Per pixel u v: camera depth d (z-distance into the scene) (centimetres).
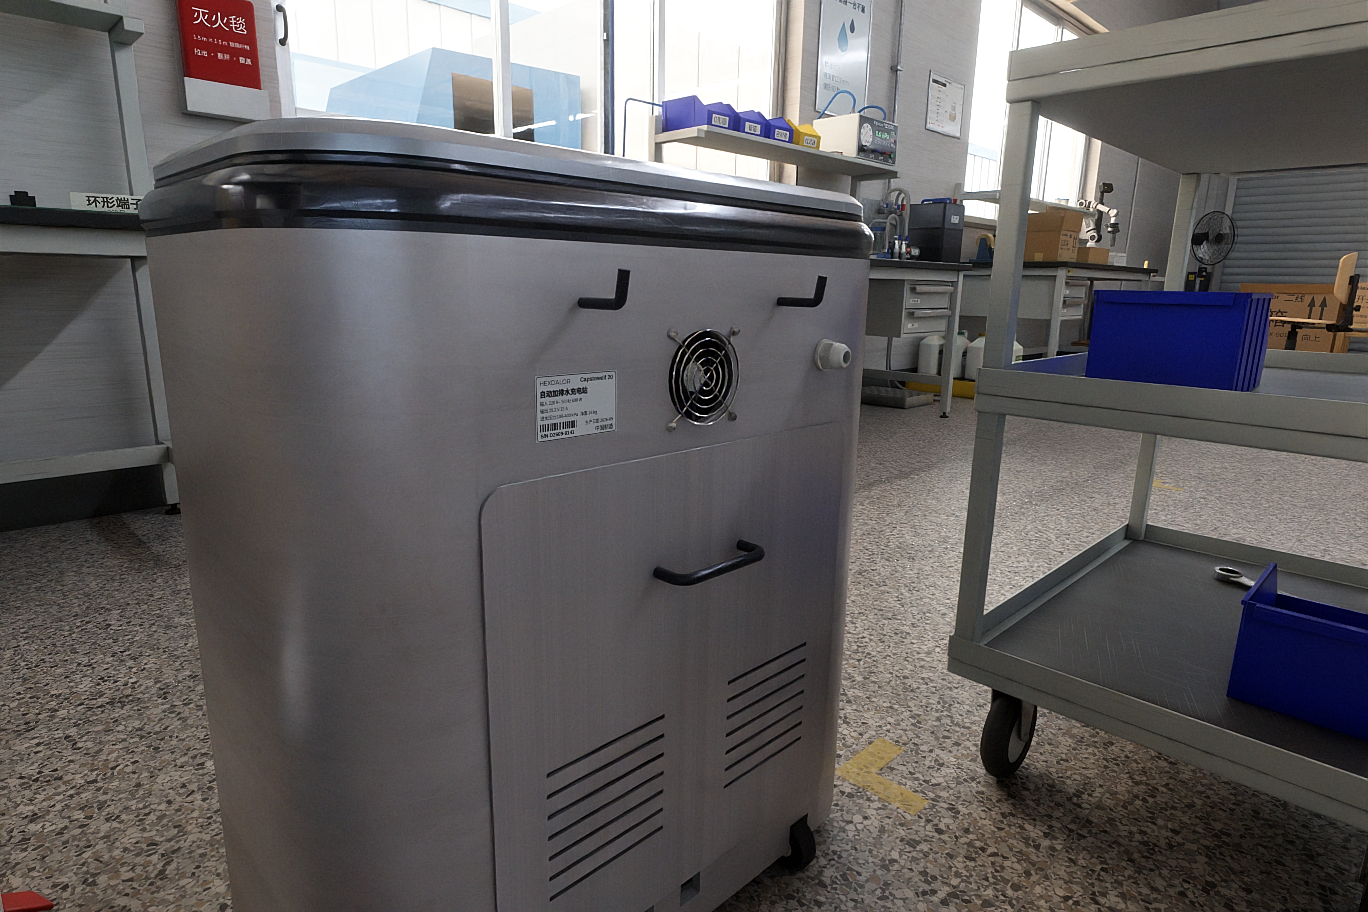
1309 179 787.7
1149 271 554.6
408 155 44.2
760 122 314.1
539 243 49.5
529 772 56.1
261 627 51.5
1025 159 84.6
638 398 57.8
